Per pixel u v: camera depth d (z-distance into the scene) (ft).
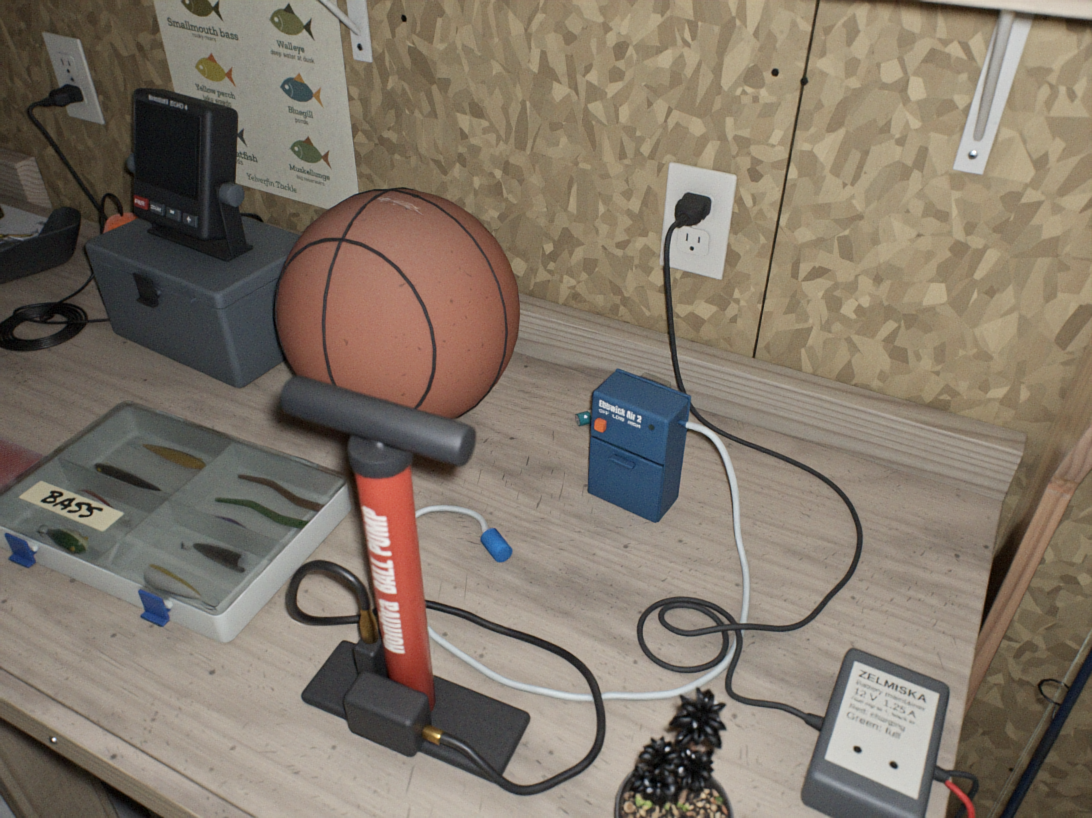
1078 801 3.599
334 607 2.547
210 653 2.423
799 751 2.205
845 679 2.207
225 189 3.133
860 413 2.982
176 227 3.248
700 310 3.197
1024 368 2.763
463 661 2.405
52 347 3.569
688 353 3.211
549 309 3.442
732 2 2.591
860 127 2.609
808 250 2.885
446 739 2.087
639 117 2.914
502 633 2.462
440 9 3.045
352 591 2.593
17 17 4.071
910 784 1.990
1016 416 2.857
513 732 2.196
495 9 2.950
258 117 3.697
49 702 2.304
